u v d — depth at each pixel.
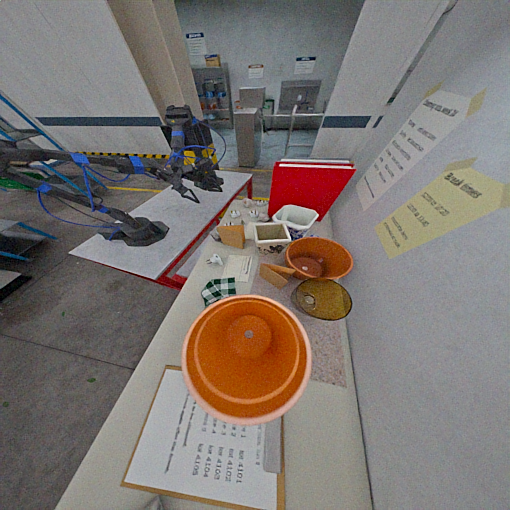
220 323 0.391
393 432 0.261
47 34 1.944
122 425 0.334
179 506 0.269
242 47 3.799
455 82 0.288
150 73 0.958
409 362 0.261
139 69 0.891
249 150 2.884
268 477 0.283
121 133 2.990
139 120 2.708
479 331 0.189
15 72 2.371
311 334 0.434
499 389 0.165
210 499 0.271
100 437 0.324
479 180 0.220
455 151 0.262
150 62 0.919
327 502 0.268
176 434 0.320
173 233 0.700
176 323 0.467
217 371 0.301
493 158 0.211
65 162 2.163
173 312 0.489
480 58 0.255
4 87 2.592
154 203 0.869
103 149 3.405
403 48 1.603
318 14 3.229
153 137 2.954
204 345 0.322
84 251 0.644
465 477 0.175
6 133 1.715
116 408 0.351
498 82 0.224
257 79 4.266
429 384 0.227
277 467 0.283
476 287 0.200
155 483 0.282
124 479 0.287
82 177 2.465
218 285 0.544
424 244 0.279
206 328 0.334
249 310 0.422
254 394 0.259
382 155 0.463
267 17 3.363
